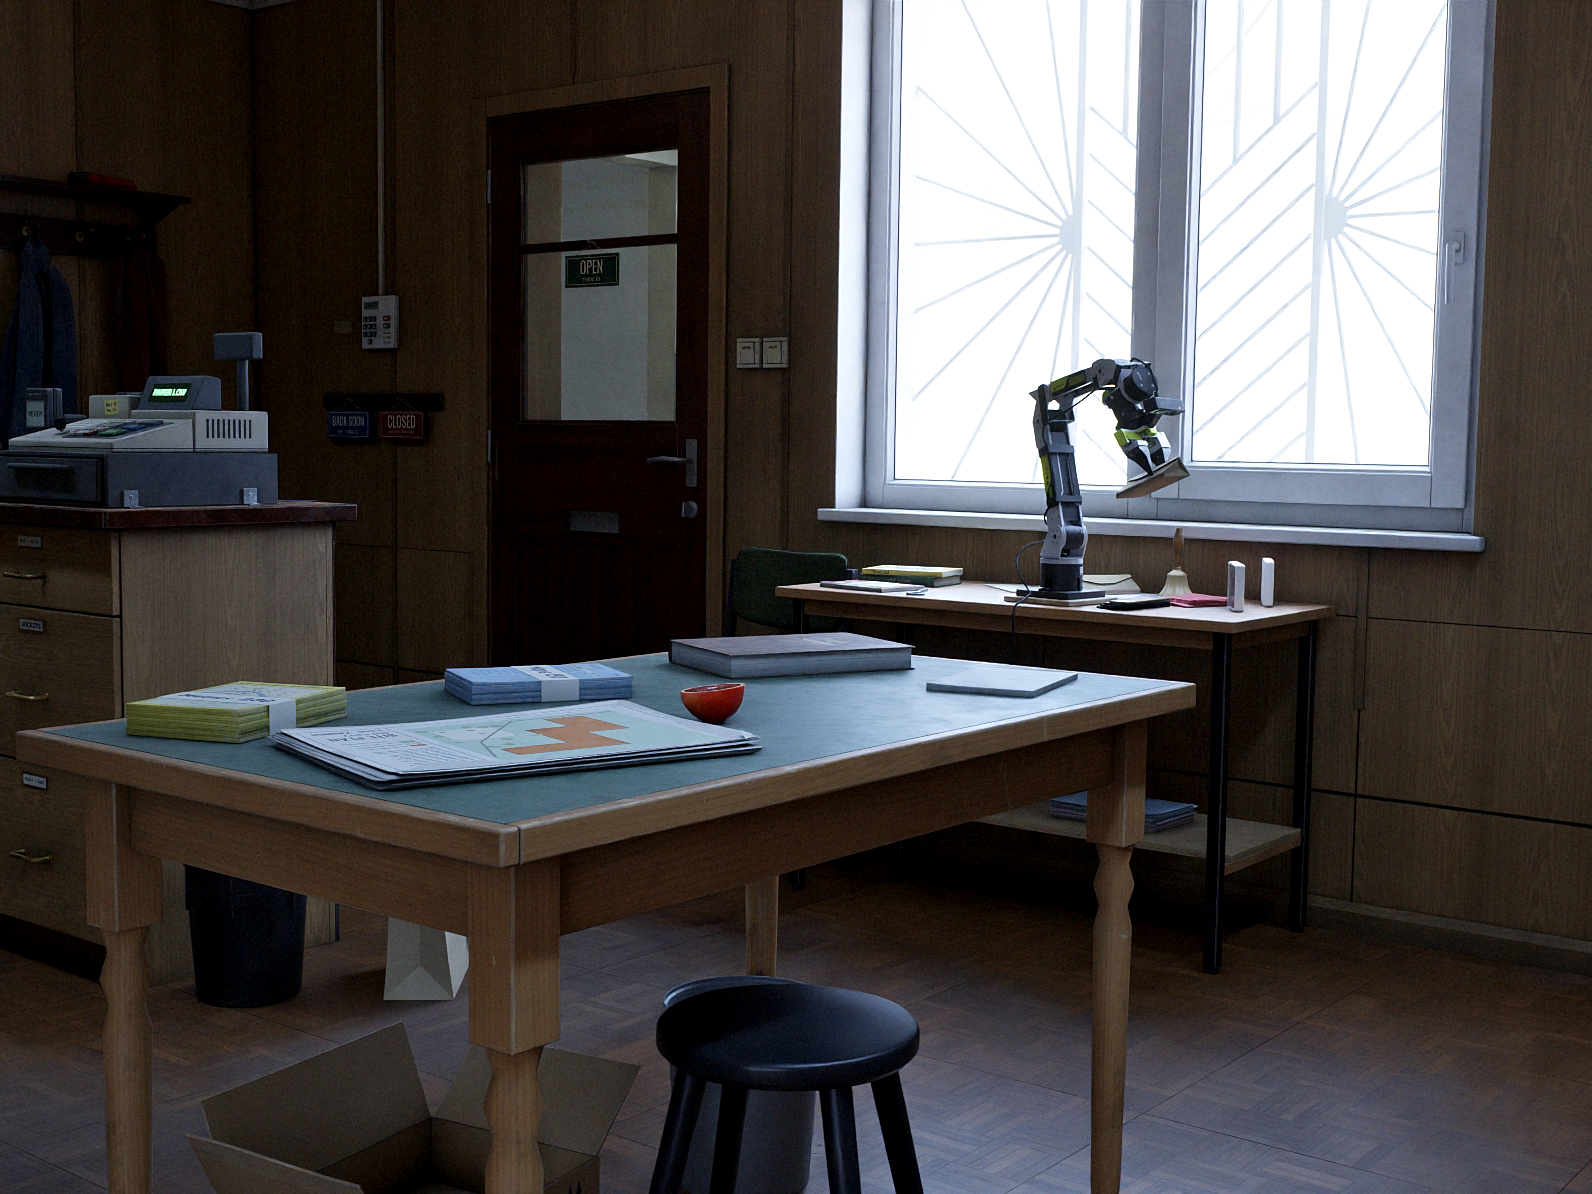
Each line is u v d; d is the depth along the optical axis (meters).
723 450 5.251
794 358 5.093
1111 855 2.577
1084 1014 3.582
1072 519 4.109
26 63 5.840
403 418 6.047
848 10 4.940
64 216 5.972
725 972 3.830
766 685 2.521
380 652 6.251
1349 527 4.289
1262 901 4.320
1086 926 4.228
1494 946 3.995
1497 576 3.962
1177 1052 3.366
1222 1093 3.158
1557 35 3.822
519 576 5.827
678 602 5.407
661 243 5.368
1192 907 4.412
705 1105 2.669
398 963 3.622
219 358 3.863
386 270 6.114
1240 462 4.453
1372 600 4.133
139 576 3.596
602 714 2.161
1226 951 4.036
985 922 4.251
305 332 6.394
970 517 4.723
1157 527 4.402
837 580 4.784
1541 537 3.901
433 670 6.088
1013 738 2.224
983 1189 2.742
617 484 5.529
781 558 4.967
